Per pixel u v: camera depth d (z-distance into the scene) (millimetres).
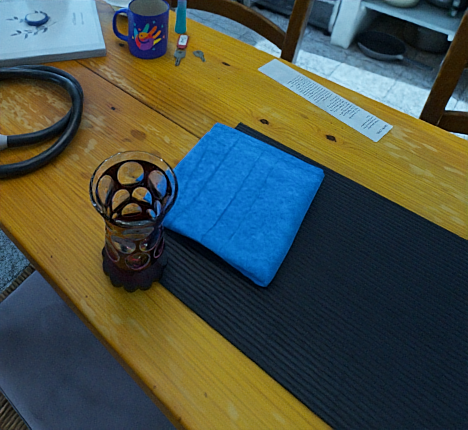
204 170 613
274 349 435
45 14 966
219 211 551
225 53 882
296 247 528
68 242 531
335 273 501
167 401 401
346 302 475
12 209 569
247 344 439
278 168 612
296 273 501
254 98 765
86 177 614
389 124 714
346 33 2241
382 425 387
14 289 758
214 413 394
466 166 642
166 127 701
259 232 527
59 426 590
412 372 421
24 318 698
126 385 626
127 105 744
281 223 535
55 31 907
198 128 700
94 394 619
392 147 672
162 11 875
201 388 409
